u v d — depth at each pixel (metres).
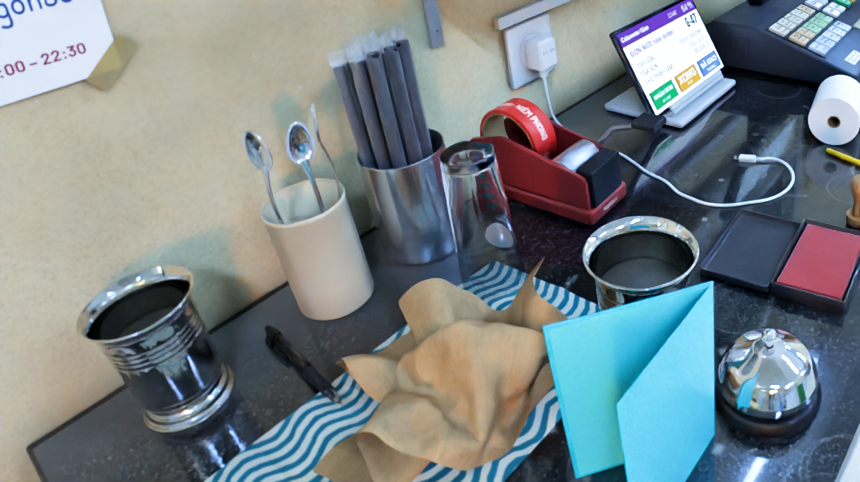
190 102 0.492
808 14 1.114
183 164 0.494
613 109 0.933
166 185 0.483
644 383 0.323
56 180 0.407
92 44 0.414
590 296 0.585
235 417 0.444
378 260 0.631
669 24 0.952
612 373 0.383
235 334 0.527
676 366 0.357
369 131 0.577
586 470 0.412
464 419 0.417
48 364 0.413
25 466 0.401
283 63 0.563
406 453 0.404
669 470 0.380
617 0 1.025
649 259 0.526
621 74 1.076
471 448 0.399
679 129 0.887
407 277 0.608
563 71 0.941
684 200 0.728
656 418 0.346
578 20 0.948
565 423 0.387
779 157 0.811
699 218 0.696
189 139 0.496
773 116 0.917
